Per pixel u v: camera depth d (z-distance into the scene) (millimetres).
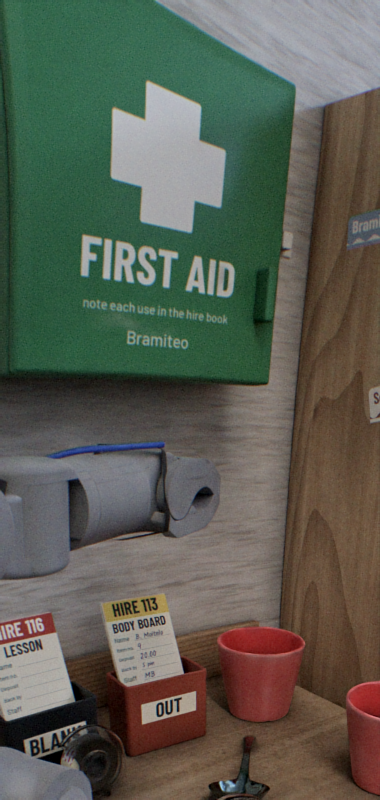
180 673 789
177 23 489
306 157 755
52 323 525
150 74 490
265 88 568
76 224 502
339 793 720
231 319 658
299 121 725
